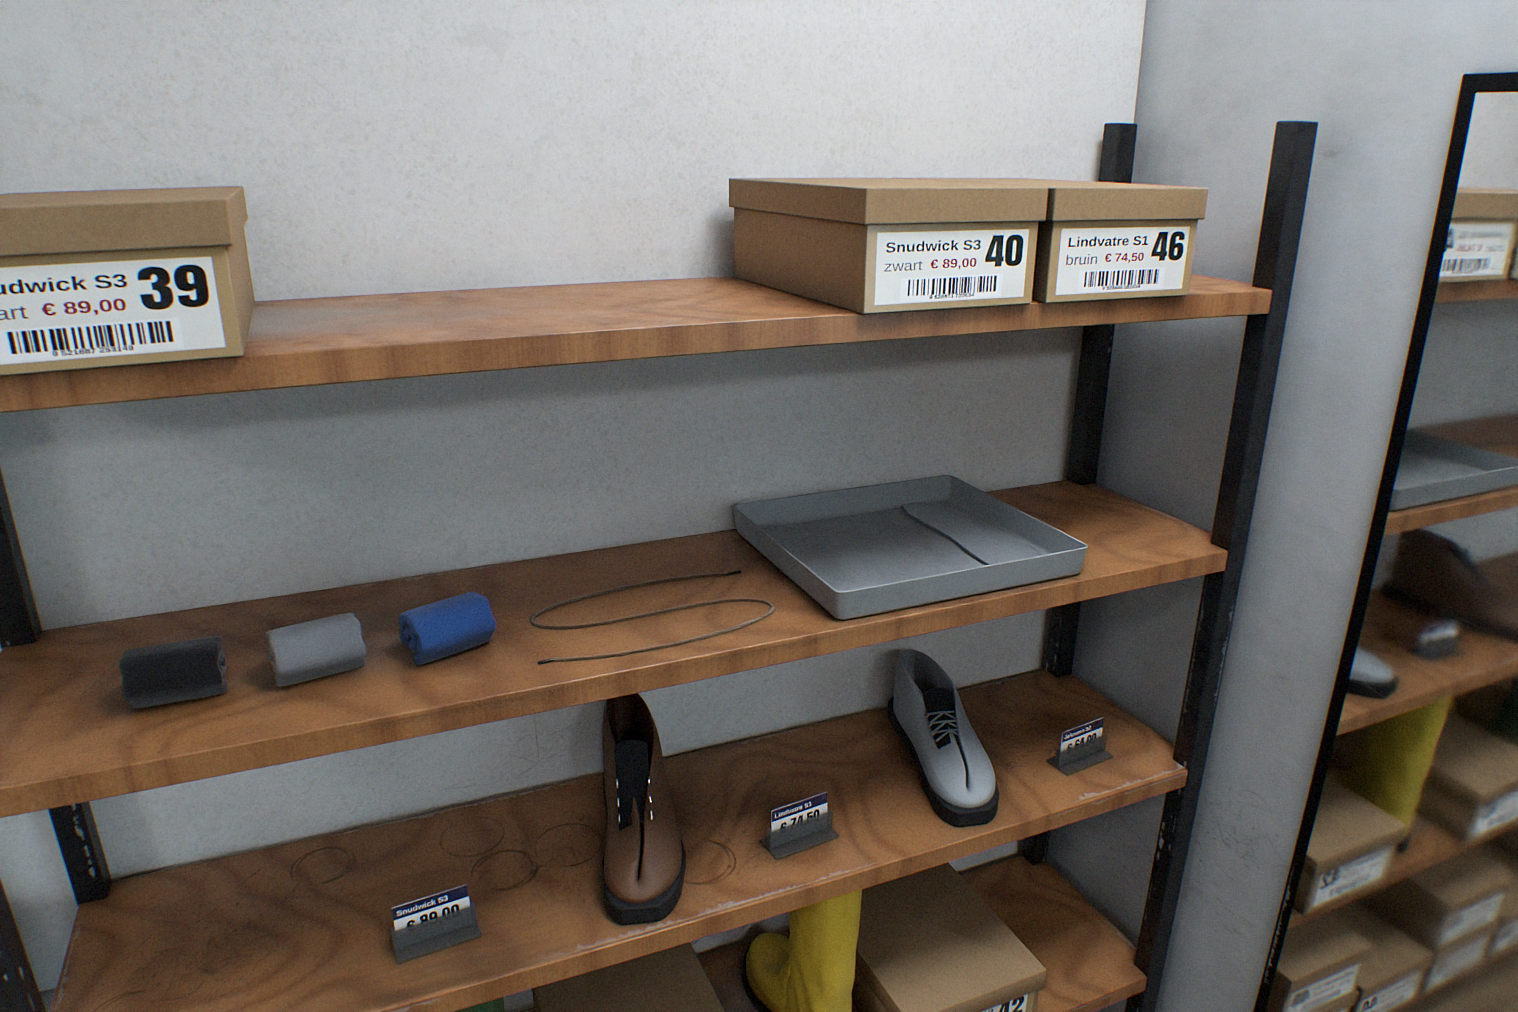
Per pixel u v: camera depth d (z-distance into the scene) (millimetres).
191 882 1218
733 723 1549
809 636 1109
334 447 1186
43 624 1116
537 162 1177
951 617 1183
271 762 909
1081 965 1625
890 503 1492
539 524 1320
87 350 742
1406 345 1151
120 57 981
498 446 1266
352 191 1107
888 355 1452
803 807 1303
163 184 1032
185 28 996
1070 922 1719
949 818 1341
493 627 1065
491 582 1234
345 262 1127
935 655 1671
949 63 1346
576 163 1195
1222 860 1520
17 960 878
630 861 1191
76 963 1086
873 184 1042
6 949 861
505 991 1097
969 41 1347
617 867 1190
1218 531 1357
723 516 1427
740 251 1249
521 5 1115
